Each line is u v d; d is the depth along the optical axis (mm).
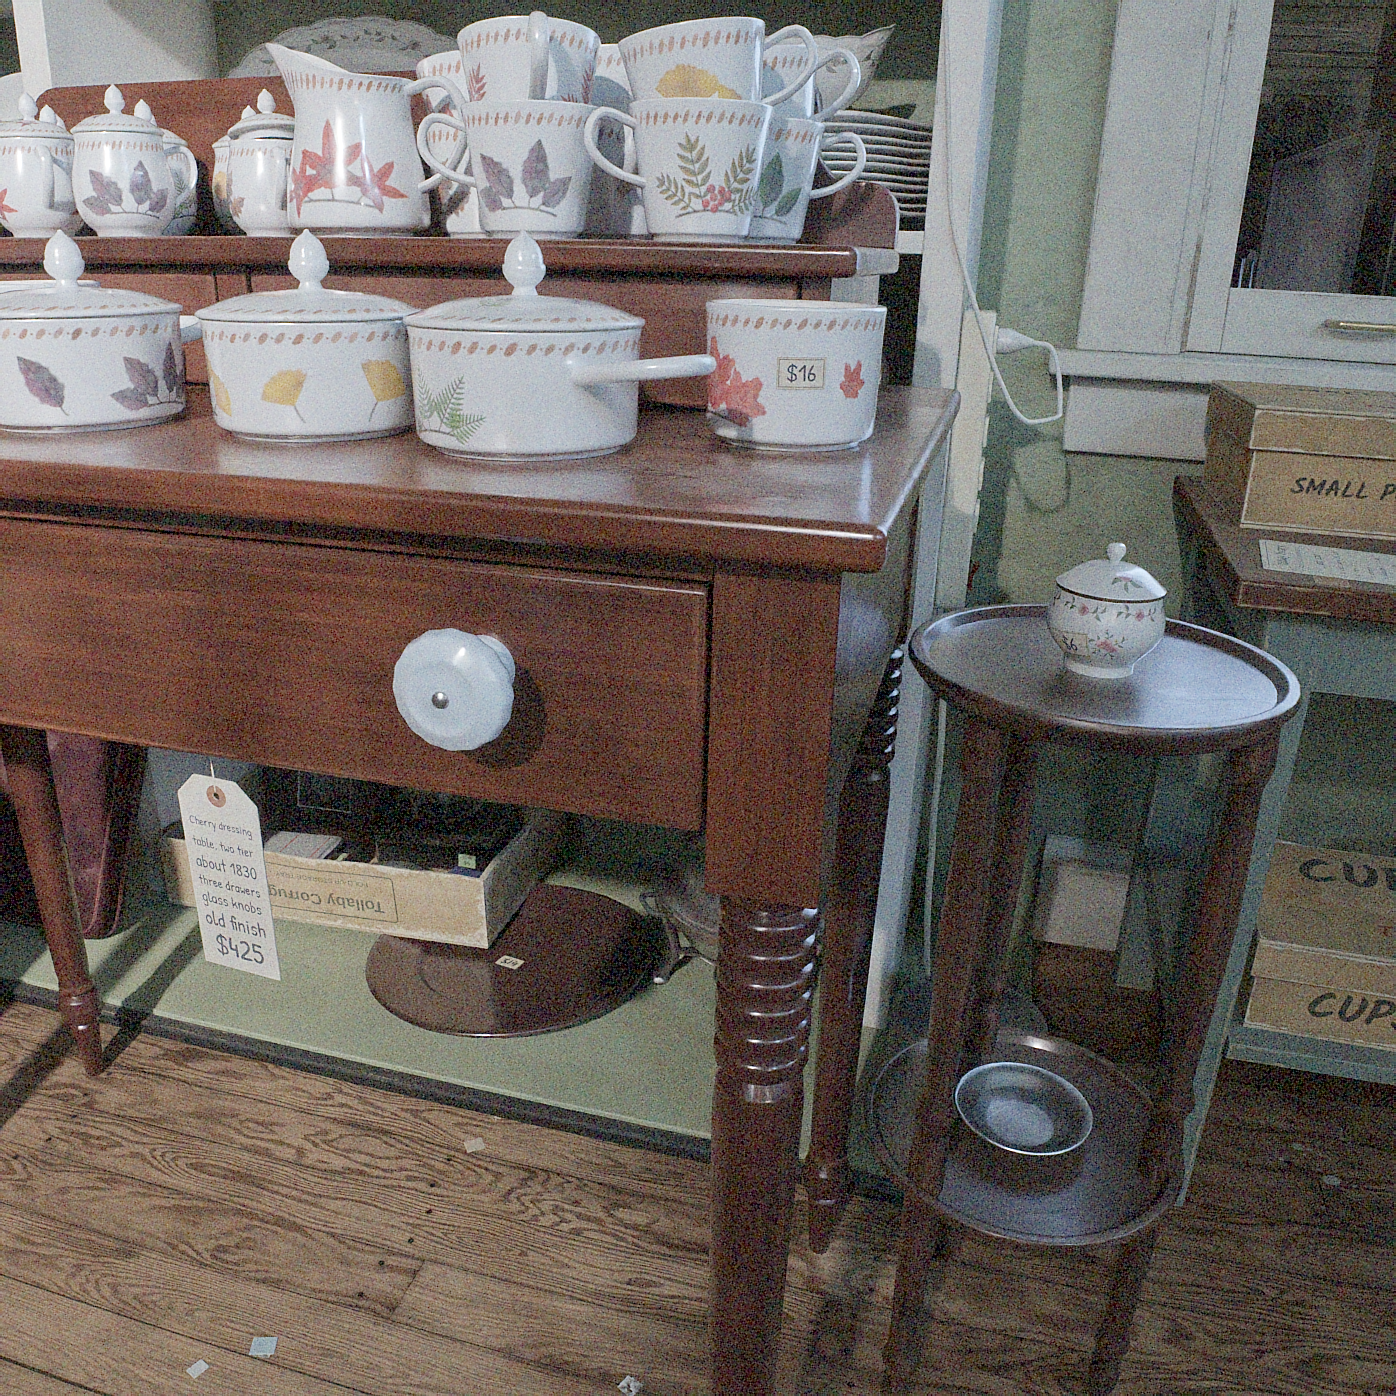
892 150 1035
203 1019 1283
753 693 442
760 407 521
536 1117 1165
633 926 1440
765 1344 580
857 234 774
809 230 781
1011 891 871
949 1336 946
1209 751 620
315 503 445
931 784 1491
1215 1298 983
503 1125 1170
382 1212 1058
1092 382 1254
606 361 486
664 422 611
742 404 525
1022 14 1160
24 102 731
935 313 1018
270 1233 1029
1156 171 1162
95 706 535
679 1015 1316
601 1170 1116
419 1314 955
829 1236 1019
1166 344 1218
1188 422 1242
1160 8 1109
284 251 664
